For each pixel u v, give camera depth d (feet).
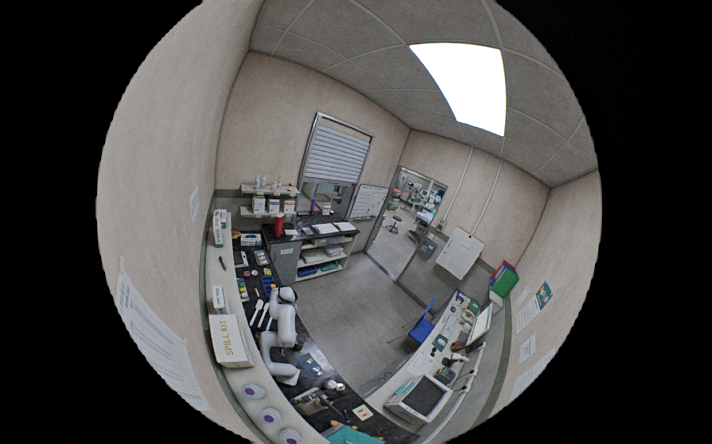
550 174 2.153
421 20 0.970
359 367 4.010
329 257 8.262
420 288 8.215
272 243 5.246
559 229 1.506
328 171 6.740
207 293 1.647
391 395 1.752
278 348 2.295
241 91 3.222
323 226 7.459
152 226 0.486
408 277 8.913
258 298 3.310
